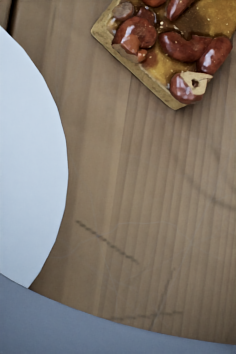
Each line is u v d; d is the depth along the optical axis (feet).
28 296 0.215
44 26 0.807
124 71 0.851
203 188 0.890
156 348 0.191
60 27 0.816
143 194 0.847
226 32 0.899
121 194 0.833
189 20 0.874
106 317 0.808
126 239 0.830
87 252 0.805
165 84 0.849
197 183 0.886
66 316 0.204
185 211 0.873
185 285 0.863
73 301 0.791
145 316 0.832
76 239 0.800
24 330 0.196
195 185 0.884
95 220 0.814
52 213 0.577
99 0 0.845
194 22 0.878
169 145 0.872
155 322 0.838
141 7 0.842
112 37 0.824
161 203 0.858
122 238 0.828
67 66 0.816
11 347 0.187
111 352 0.188
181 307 0.857
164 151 0.867
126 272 0.826
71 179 0.804
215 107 0.911
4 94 0.567
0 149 0.561
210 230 0.888
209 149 0.900
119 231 0.827
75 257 0.797
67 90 0.813
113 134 0.836
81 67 0.824
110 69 0.843
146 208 0.847
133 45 0.817
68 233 0.796
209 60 0.863
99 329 0.198
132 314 0.825
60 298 0.784
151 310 0.837
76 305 0.792
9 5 0.790
